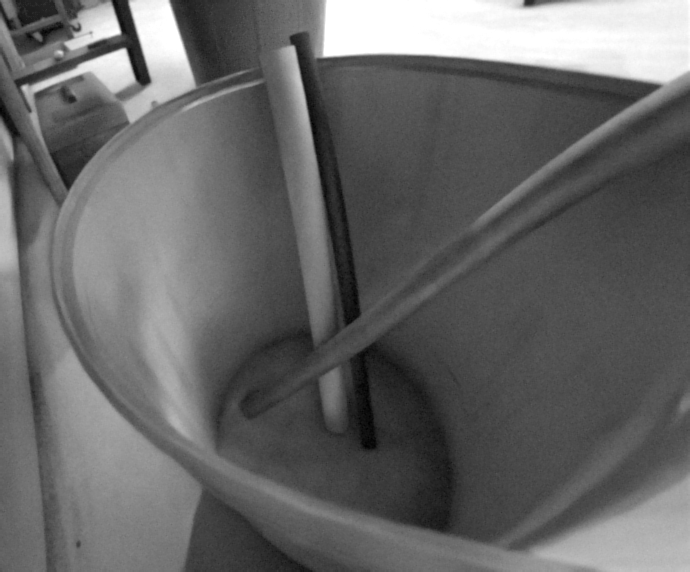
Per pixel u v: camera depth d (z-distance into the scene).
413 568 0.066
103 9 3.978
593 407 0.182
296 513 0.074
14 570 0.306
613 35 0.941
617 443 0.162
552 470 0.196
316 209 0.293
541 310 0.224
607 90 0.176
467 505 0.282
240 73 0.290
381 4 1.723
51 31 3.564
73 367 0.537
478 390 0.294
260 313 0.445
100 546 0.354
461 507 0.291
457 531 0.275
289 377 0.345
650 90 0.163
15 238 0.824
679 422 0.141
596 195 0.184
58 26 3.528
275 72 0.262
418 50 1.170
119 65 1.815
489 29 1.181
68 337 0.129
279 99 0.269
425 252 0.321
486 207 0.253
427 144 0.273
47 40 3.133
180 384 0.319
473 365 0.299
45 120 0.886
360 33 1.429
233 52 1.012
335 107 0.299
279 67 0.259
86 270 0.190
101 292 0.202
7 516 0.328
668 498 0.126
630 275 0.171
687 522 0.112
